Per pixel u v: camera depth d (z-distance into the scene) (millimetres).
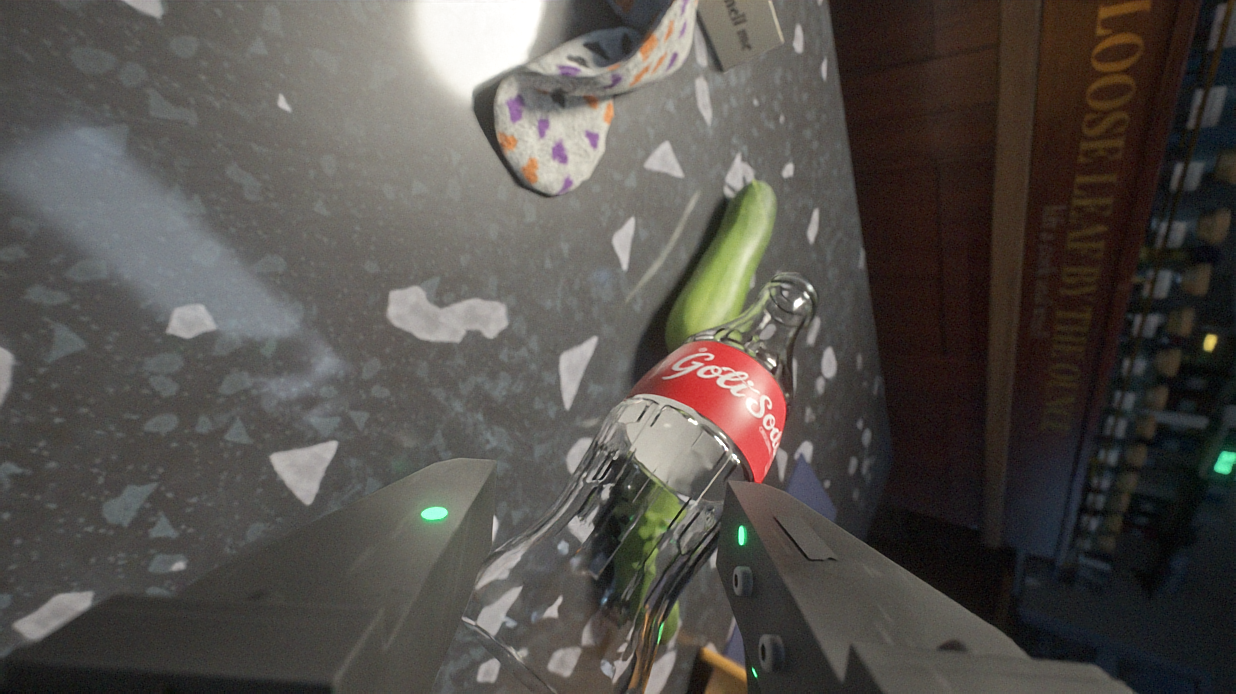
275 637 61
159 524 182
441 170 241
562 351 313
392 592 82
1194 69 730
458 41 239
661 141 356
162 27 166
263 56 186
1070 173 701
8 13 143
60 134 153
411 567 89
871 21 716
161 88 167
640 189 346
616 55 287
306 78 197
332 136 206
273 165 192
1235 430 1015
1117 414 920
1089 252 757
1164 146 624
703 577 484
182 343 180
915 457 1345
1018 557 4253
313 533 96
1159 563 4210
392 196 226
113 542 173
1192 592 4381
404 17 220
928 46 702
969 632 86
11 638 159
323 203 207
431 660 93
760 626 106
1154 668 4227
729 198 430
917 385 1151
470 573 119
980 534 4374
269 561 87
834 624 84
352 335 221
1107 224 720
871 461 871
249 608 66
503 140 258
